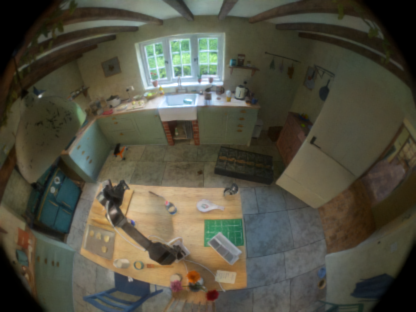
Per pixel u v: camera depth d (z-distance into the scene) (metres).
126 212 0.970
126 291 0.698
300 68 1.675
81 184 1.871
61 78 1.092
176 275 0.630
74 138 1.482
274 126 2.667
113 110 1.967
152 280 0.642
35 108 0.104
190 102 1.952
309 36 0.968
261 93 2.215
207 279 0.675
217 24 1.288
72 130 0.205
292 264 1.175
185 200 1.079
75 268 0.895
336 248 1.130
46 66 0.451
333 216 1.498
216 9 0.888
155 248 0.434
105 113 1.877
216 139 2.431
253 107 1.838
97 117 1.877
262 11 0.738
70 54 0.767
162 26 1.265
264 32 1.307
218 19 1.201
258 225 1.600
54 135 0.154
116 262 0.636
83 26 0.345
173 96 2.171
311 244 1.299
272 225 1.581
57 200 1.152
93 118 1.878
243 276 0.676
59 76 1.023
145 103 1.949
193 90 2.173
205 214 1.001
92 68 1.559
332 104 0.799
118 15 0.428
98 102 2.059
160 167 2.255
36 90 0.403
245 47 1.568
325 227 1.414
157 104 1.930
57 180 1.218
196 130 2.294
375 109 0.432
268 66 1.779
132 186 1.154
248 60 1.744
